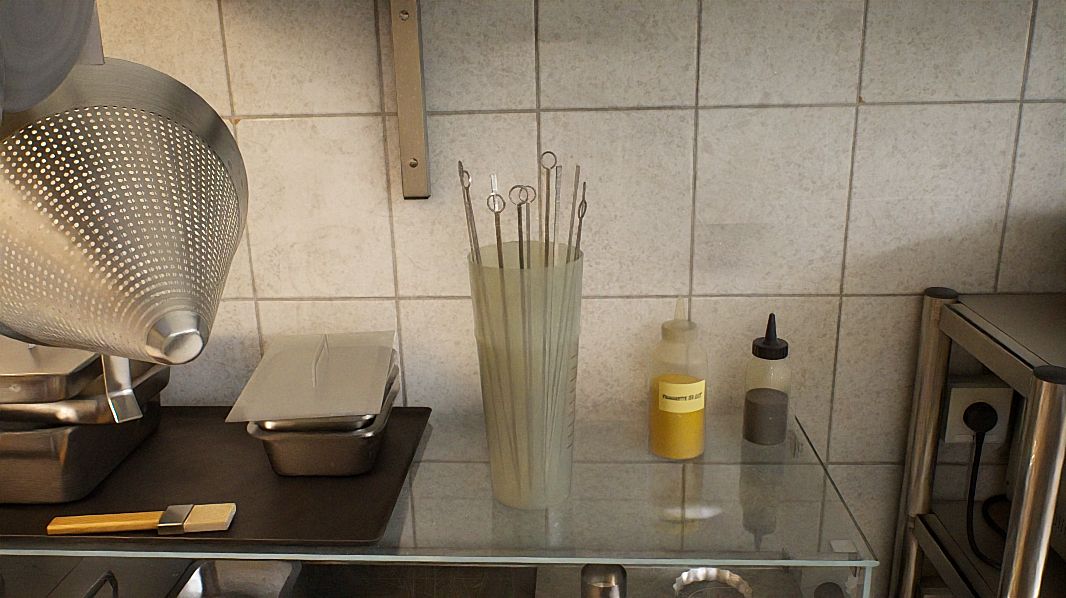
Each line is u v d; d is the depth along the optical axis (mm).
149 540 874
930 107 1055
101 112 391
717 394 1184
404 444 1085
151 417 1118
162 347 339
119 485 1000
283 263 1165
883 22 1030
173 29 1082
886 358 1154
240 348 1206
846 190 1091
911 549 1187
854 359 1157
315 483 994
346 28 1069
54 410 913
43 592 1140
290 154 1120
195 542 873
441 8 1055
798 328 1149
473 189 1120
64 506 957
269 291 1178
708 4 1036
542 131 1092
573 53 1062
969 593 1005
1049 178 1072
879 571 1251
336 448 983
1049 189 1076
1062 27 1019
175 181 389
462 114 1092
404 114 1070
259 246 1160
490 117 1091
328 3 1061
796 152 1081
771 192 1098
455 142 1103
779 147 1080
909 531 1178
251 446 1090
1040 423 834
